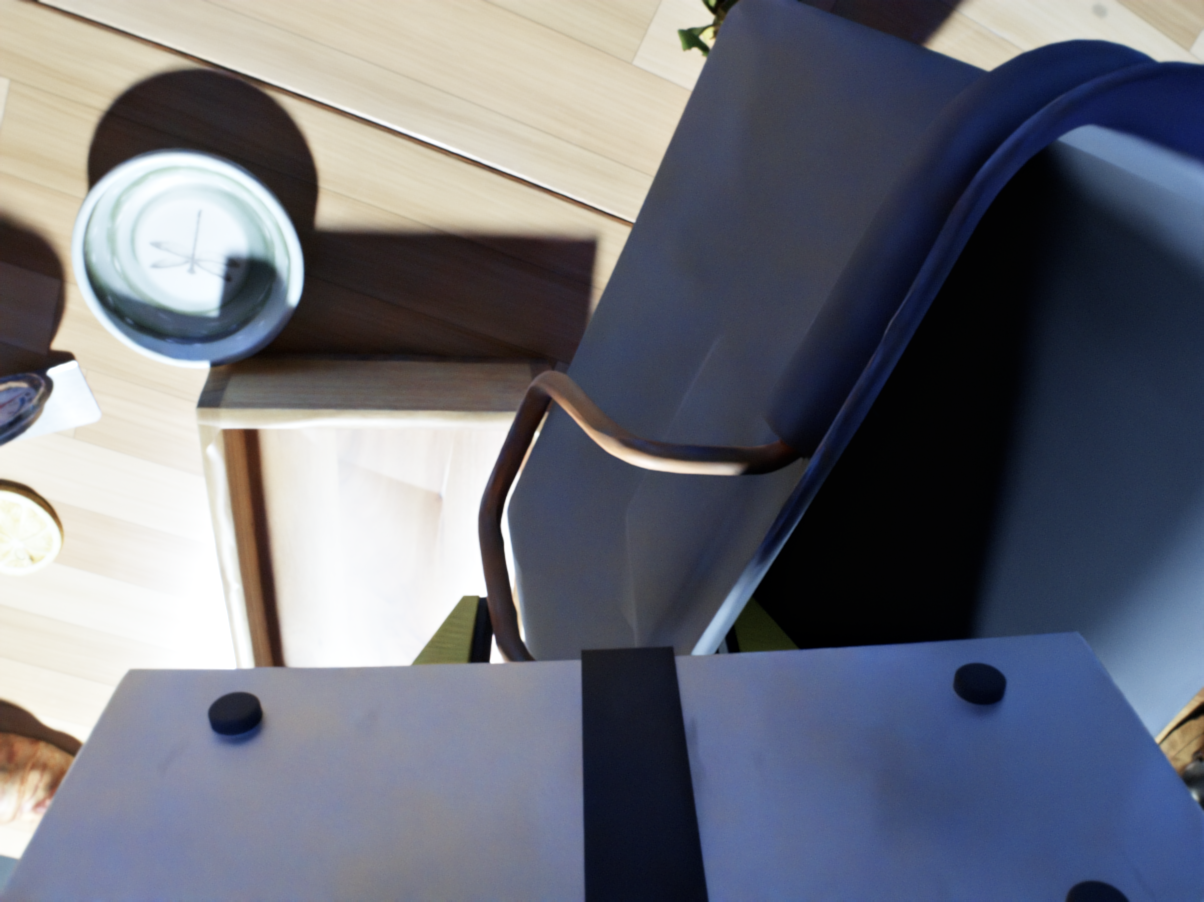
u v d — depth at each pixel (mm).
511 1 392
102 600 520
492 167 432
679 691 117
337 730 111
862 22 415
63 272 422
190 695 116
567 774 105
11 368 441
